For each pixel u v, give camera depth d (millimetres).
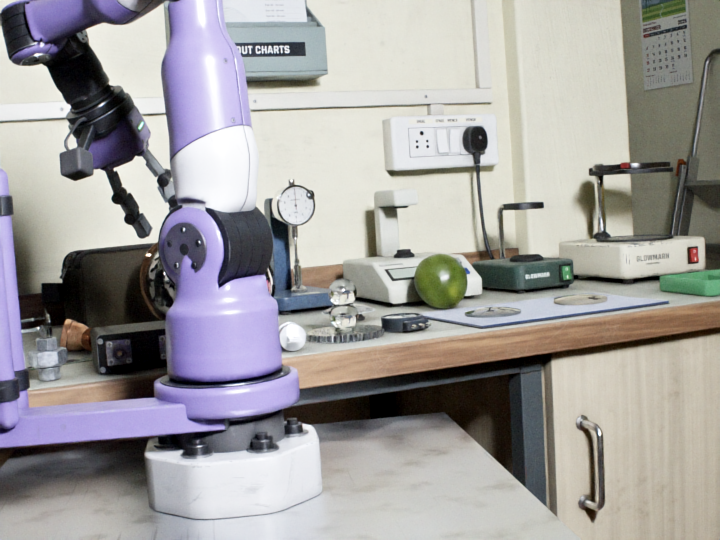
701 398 1321
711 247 3588
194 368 807
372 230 1713
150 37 1544
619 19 1835
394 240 1612
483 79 1762
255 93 1603
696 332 1310
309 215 1490
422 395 1546
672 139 4085
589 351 1243
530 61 1764
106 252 1350
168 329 823
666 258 1580
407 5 1713
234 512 790
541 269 1534
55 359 1002
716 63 3804
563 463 1238
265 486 792
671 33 4008
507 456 1332
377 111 1703
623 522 1282
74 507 838
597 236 1721
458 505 786
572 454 1243
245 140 812
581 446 1247
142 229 1073
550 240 1802
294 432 853
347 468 914
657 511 1303
